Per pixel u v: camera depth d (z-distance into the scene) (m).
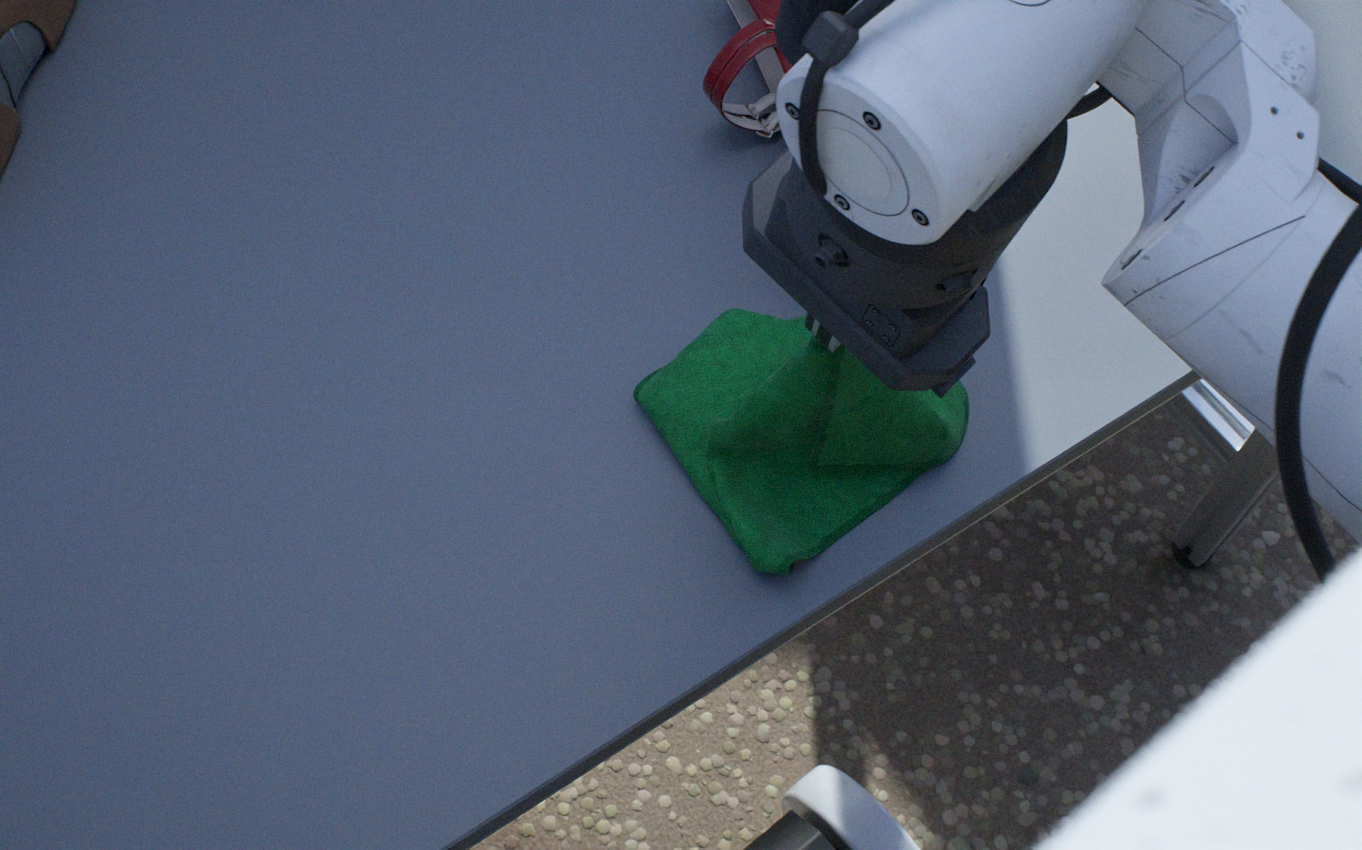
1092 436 0.760
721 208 0.835
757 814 1.375
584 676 0.688
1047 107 0.392
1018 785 1.392
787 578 0.715
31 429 0.755
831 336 0.635
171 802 0.656
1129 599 1.493
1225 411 1.357
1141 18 0.413
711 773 1.395
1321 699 0.074
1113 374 0.779
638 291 0.804
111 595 0.708
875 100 0.365
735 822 1.371
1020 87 0.378
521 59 0.894
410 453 0.750
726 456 0.725
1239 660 1.460
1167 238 0.380
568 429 0.758
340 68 0.888
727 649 0.696
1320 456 0.390
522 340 0.787
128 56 0.892
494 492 0.739
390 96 0.877
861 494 0.737
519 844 1.359
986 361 0.782
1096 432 0.761
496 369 0.777
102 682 0.685
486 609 0.705
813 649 1.461
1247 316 0.379
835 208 0.467
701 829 1.368
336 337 0.787
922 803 1.382
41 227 0.823
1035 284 0.809
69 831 0.648
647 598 0.709
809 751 1.407
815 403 0.685
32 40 0.864
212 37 0.901
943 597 1.492
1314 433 0.387
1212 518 1.435
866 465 0.728
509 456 0.749
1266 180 0.375
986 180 0.388
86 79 0.882
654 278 0.809
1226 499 1.398
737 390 0.737
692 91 0.882
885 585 1.498
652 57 0.896
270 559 0.718
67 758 0.666
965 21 0.372
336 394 0.768
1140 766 0.079
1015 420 0.764
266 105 0.872
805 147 0.393
